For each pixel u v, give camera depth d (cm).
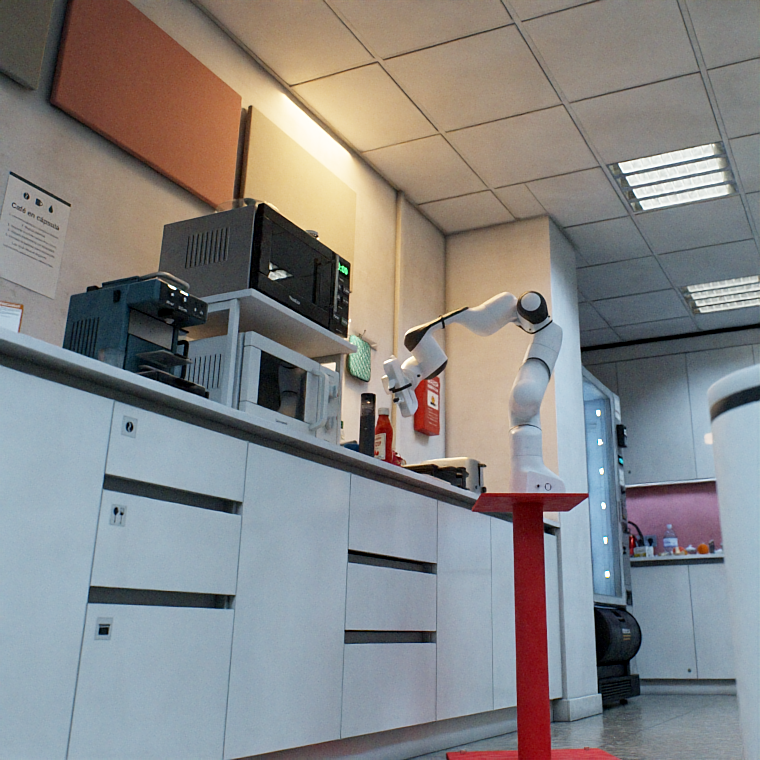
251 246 251.8
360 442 284.7
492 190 469.5
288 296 259.1
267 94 365.7
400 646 280.7
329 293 280.6
